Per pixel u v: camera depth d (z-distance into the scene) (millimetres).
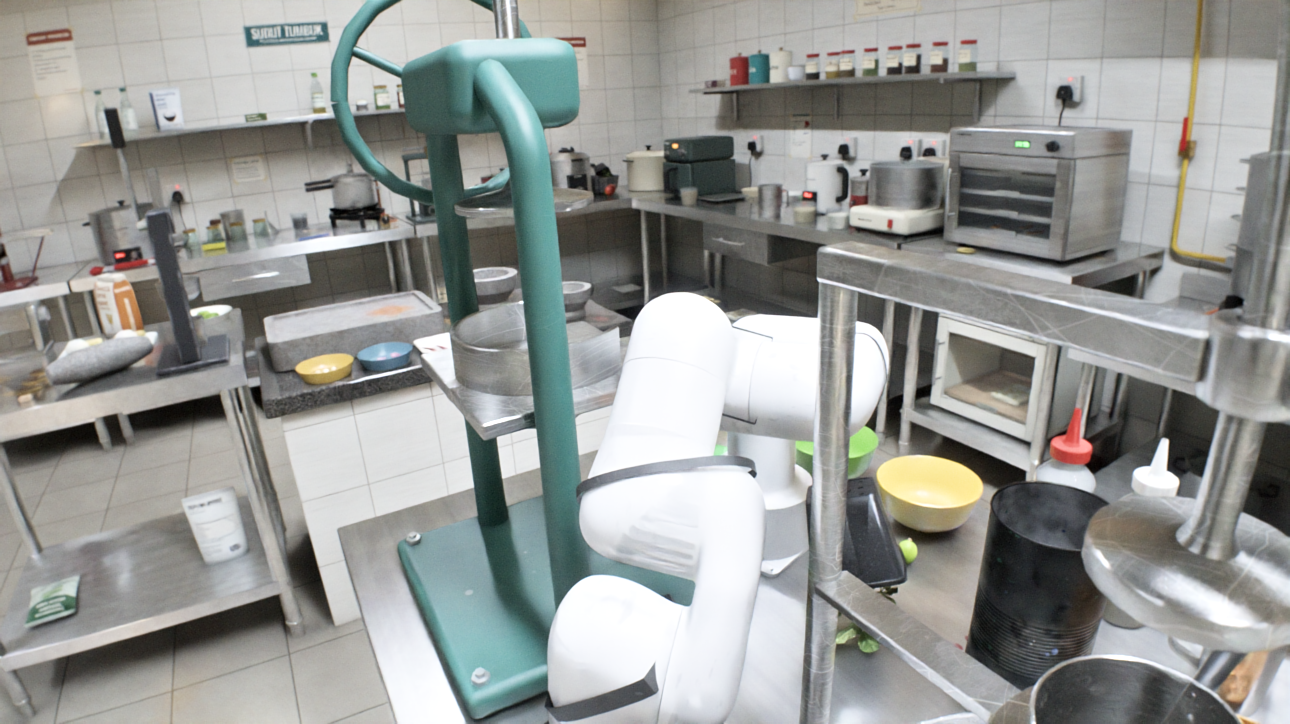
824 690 483
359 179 3403
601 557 794
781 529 796
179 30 3169
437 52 575
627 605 429
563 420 581
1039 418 2050
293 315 2016
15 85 2884
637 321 523
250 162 3490
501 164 4135
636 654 410
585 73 4228
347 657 1763
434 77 579
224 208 3489
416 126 680
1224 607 215
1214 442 233
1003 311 293
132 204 1452
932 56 2542
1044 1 2278
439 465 1902
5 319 1674
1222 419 228
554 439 584
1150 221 2144
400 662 693
